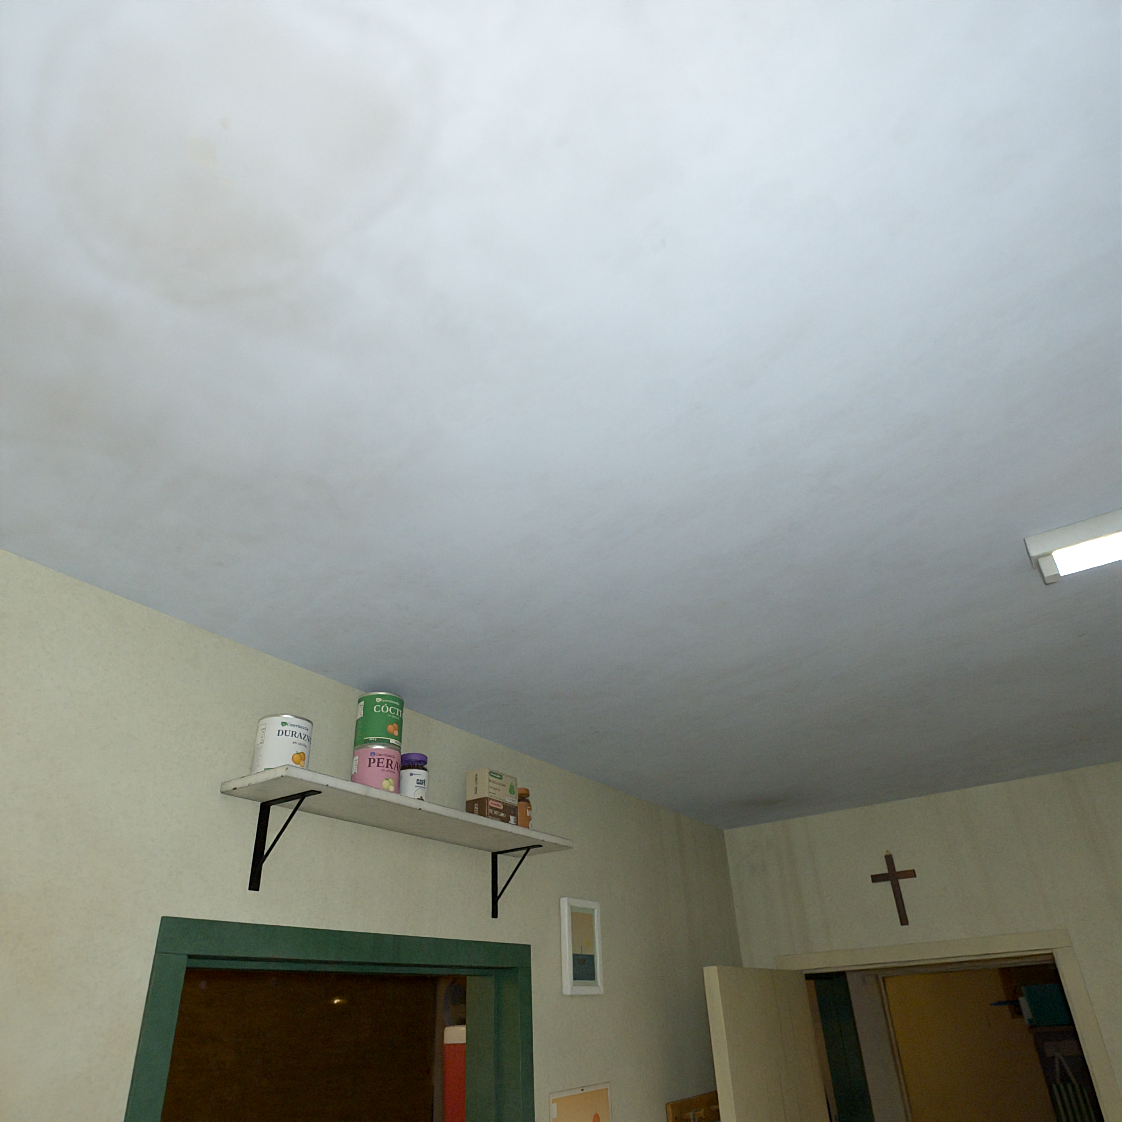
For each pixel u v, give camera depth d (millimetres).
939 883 2744
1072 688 1934
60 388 889
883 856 2881
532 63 608
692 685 1791
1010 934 2561
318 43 588
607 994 2166
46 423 938
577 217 730
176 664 1365
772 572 1343
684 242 758
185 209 703
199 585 1296
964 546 1295
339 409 942
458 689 1749
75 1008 1063
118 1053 1090
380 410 947
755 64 615
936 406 985
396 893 1630
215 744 1381
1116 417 1018
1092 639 1667
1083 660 1772
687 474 1088
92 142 644
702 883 2922
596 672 1698
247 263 756
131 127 635
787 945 2939
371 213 716
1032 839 2642
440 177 688
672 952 2558
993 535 1268
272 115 633
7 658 1133
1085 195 728
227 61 595
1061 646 1693
